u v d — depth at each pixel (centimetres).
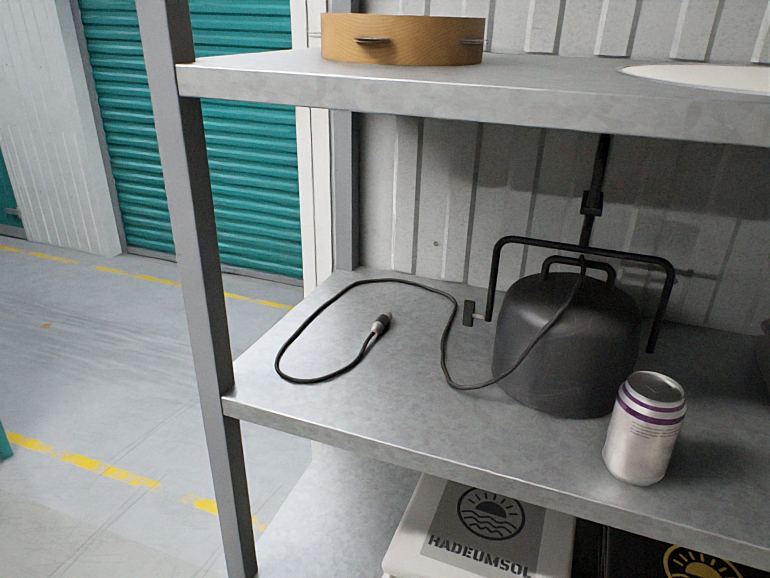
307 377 75.2
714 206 82.8
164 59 52.8
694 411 70.9
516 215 93.9
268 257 385.0
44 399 268.4
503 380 72.7
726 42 74.5
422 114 46.6
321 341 83.6
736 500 57.8
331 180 104.2
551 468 61.2
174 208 60.1
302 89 49.4
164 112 55.3
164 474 227.3
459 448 63.6
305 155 102.8
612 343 64.5
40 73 371.2
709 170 81.6
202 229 61.2
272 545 95.1
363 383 74.4
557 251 94.7
